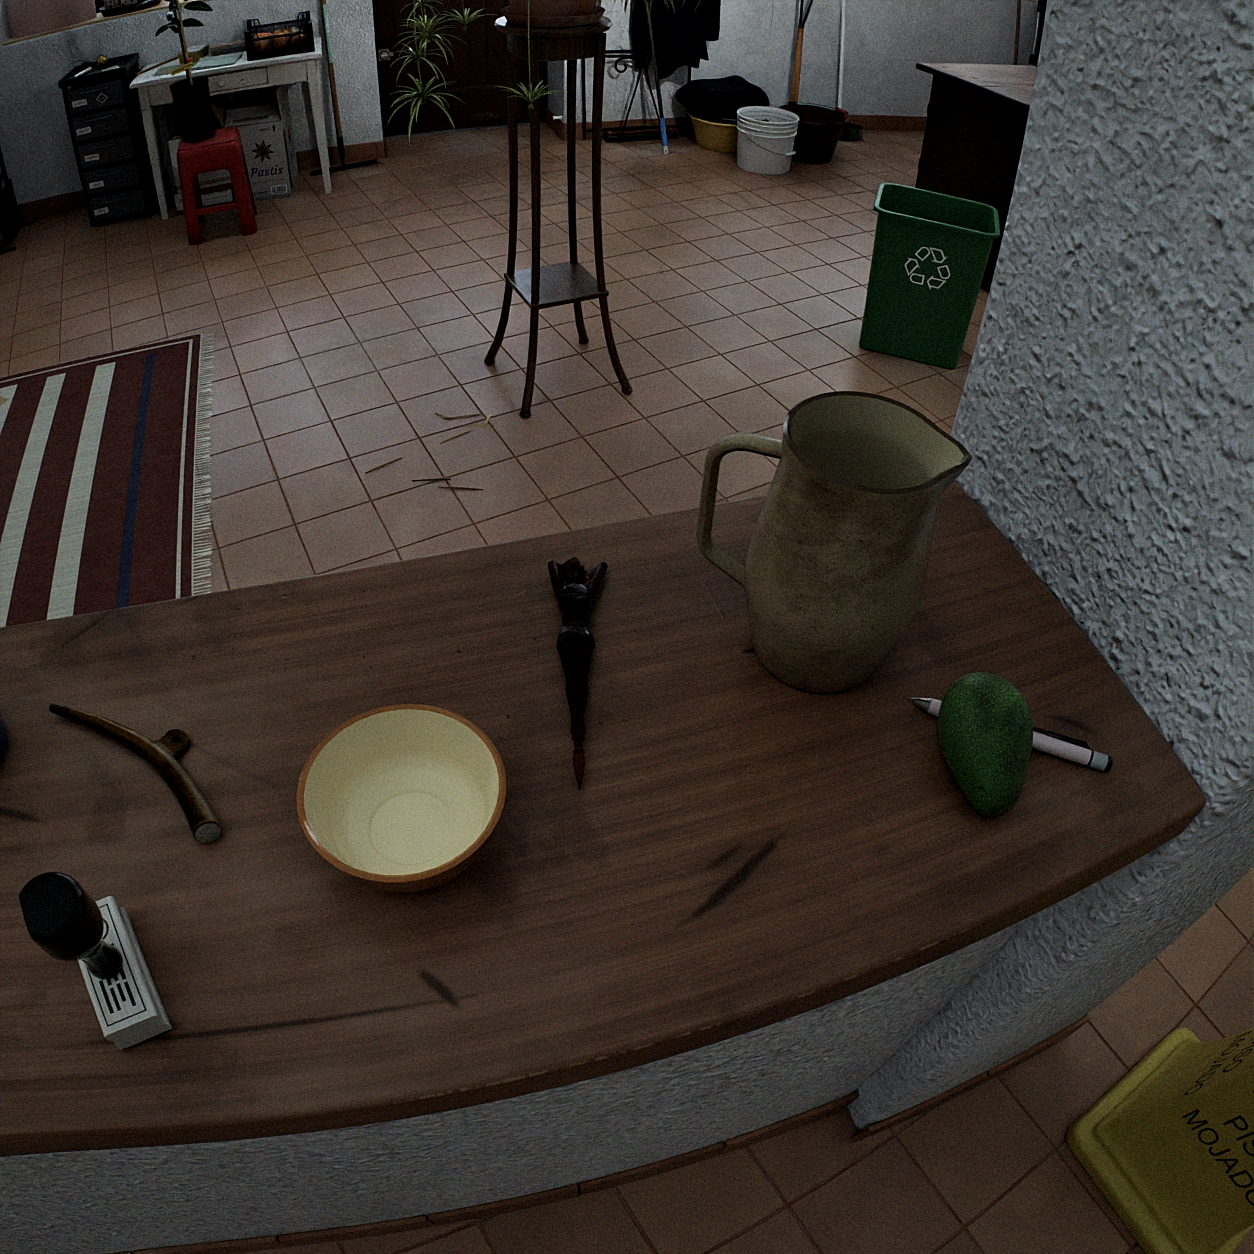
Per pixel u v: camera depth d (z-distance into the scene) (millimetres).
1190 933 1279
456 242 3478
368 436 2448
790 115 4188
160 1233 775
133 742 499
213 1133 346
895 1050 913
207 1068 360
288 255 3405
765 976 412
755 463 2373
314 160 4234
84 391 2634
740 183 4077
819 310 3073
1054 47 511
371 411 2544
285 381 2671
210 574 2014
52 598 1927
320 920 431
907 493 446
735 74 4554
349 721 474
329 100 4077
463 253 3394
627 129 4580
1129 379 521
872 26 4545
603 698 554
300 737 524
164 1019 368
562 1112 636
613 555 656
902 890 447
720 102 4331
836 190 4064
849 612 492
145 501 2213
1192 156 424
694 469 2350
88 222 3819
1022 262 604
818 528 475
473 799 479
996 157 3010
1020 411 640
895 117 4943
